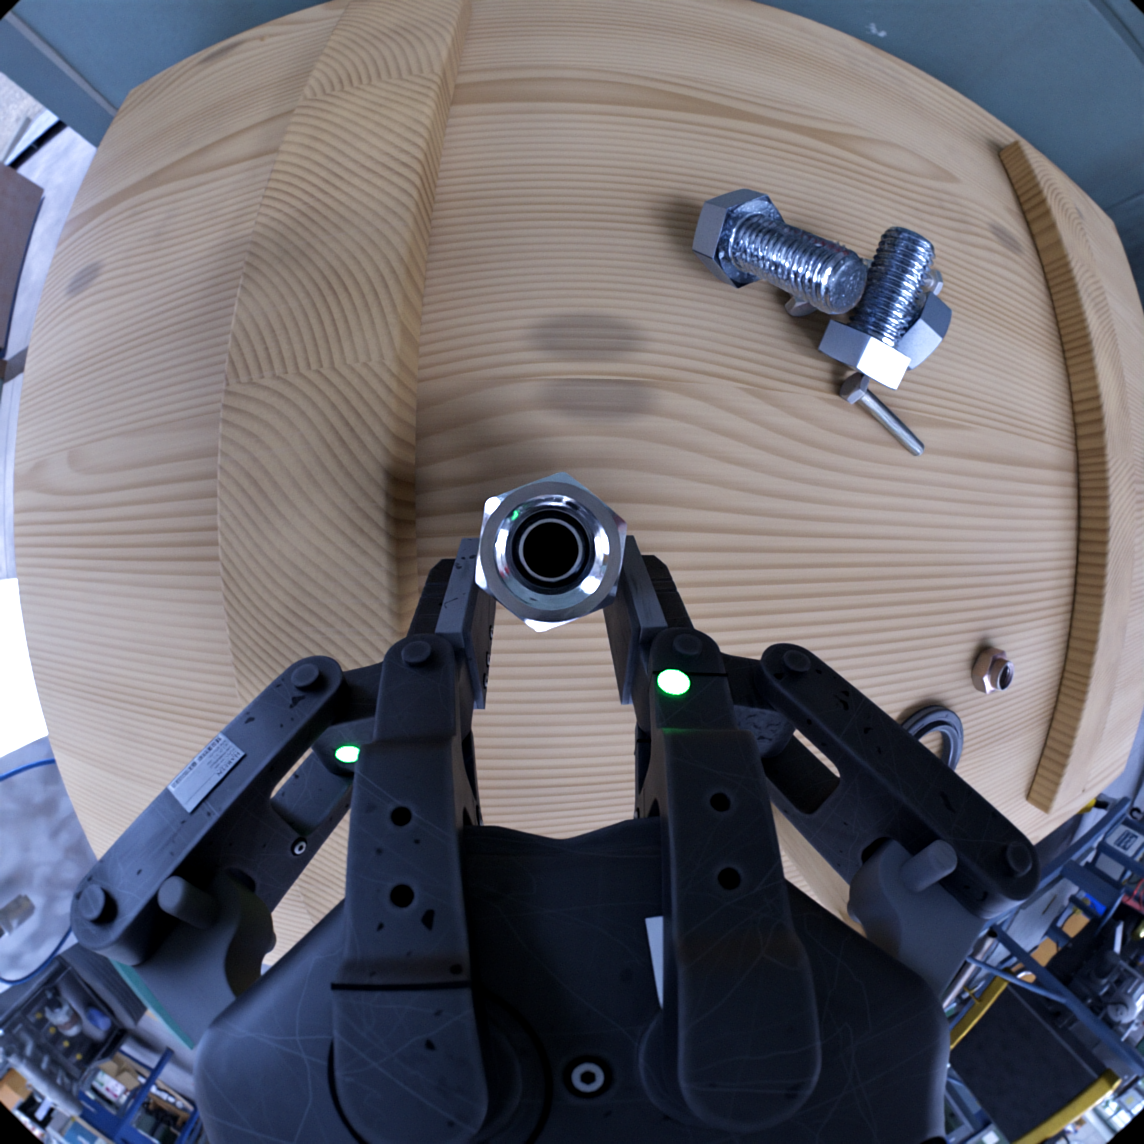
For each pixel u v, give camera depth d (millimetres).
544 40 107
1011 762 152
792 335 126
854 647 136
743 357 125
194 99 94
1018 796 157
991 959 747
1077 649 141
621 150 116
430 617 82
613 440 125
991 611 141
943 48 102
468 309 119
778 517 131
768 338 125
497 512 78
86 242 98
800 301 114
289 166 89
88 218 96
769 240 92
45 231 526
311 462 99
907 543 135
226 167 104
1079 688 136
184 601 120
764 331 125
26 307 558
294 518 100
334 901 111
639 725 78
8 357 568
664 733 50
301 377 97
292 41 95
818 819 57
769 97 115
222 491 98
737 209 93
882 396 129
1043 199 107
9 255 446
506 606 80
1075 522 143
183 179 102
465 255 117
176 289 109
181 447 116
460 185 114
